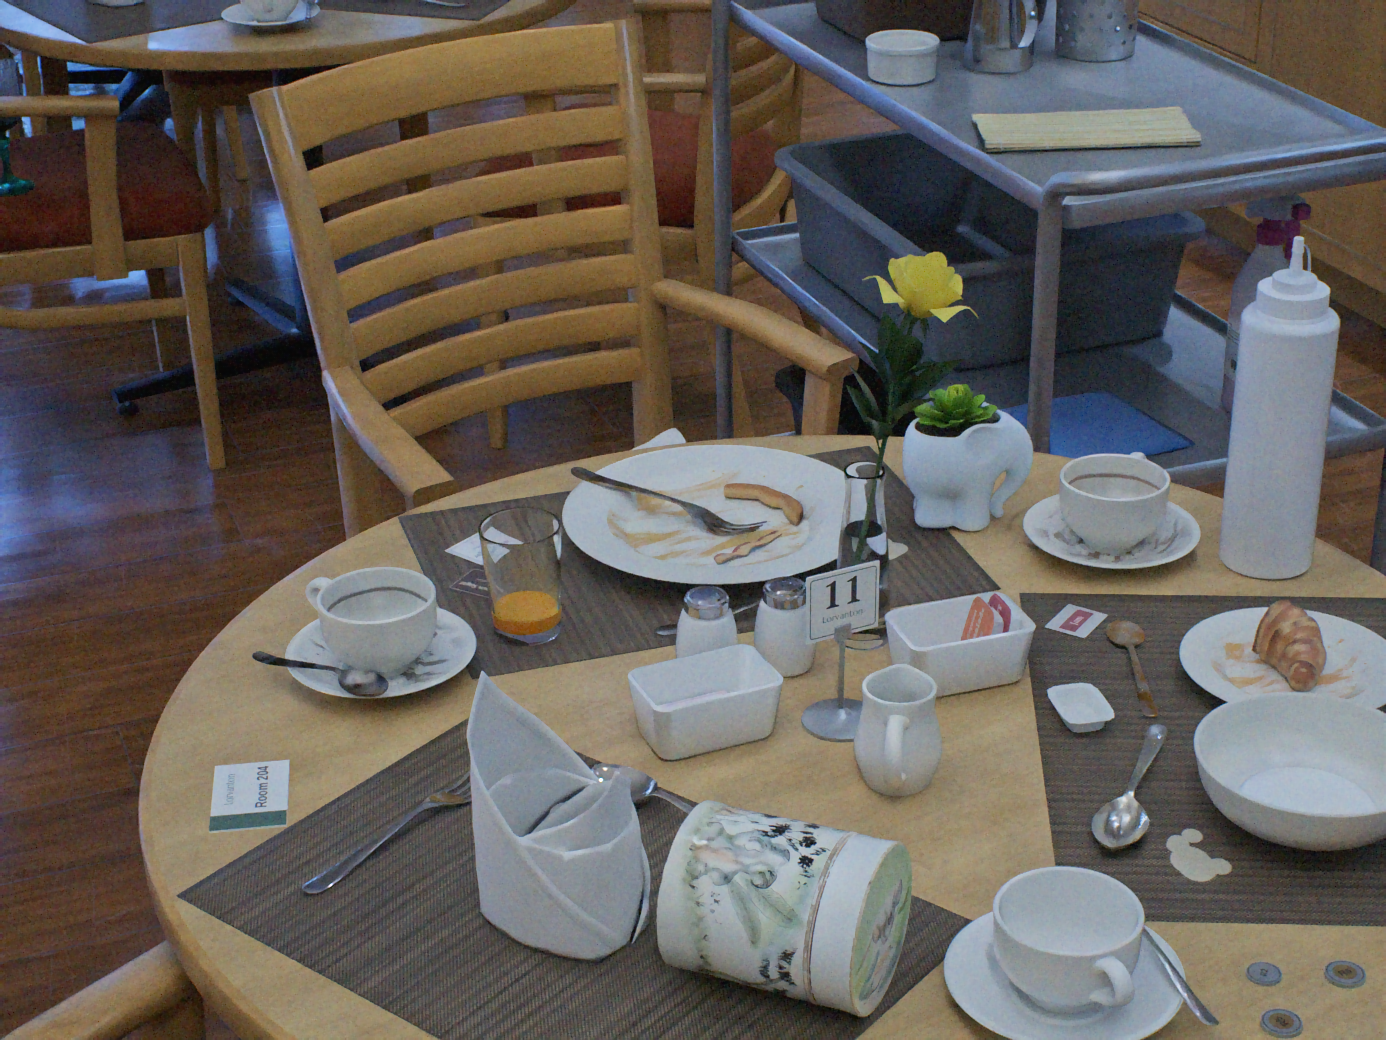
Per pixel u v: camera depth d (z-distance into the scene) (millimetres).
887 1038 1443
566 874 1484
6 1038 1550
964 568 1988
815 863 1426
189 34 3575
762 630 1822
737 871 1435
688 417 4033
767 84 3675
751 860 1436
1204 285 4550
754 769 1716
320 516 3716
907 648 1780
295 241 2510
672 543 2023
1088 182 2325
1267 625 1808
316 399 4128
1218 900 1562
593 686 1826
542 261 4728
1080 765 1712
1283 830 1564
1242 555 1961
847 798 1680
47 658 3327
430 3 3714
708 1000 1477
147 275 4154
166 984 1615
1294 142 2391
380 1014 1472
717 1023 1457
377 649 1791
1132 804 1645
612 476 2107
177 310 3736
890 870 1443
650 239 2747
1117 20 2902
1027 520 2022
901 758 1622
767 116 3704
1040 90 2820
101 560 3593
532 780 1565
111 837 2925
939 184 3305
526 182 2685
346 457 2588
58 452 3947
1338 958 1507
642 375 2798
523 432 3989
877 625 1750
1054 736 1748
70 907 2795
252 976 1508
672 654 1868
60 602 3475
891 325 1815
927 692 1678
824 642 1881
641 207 2733
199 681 1842
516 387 2741
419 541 2049
